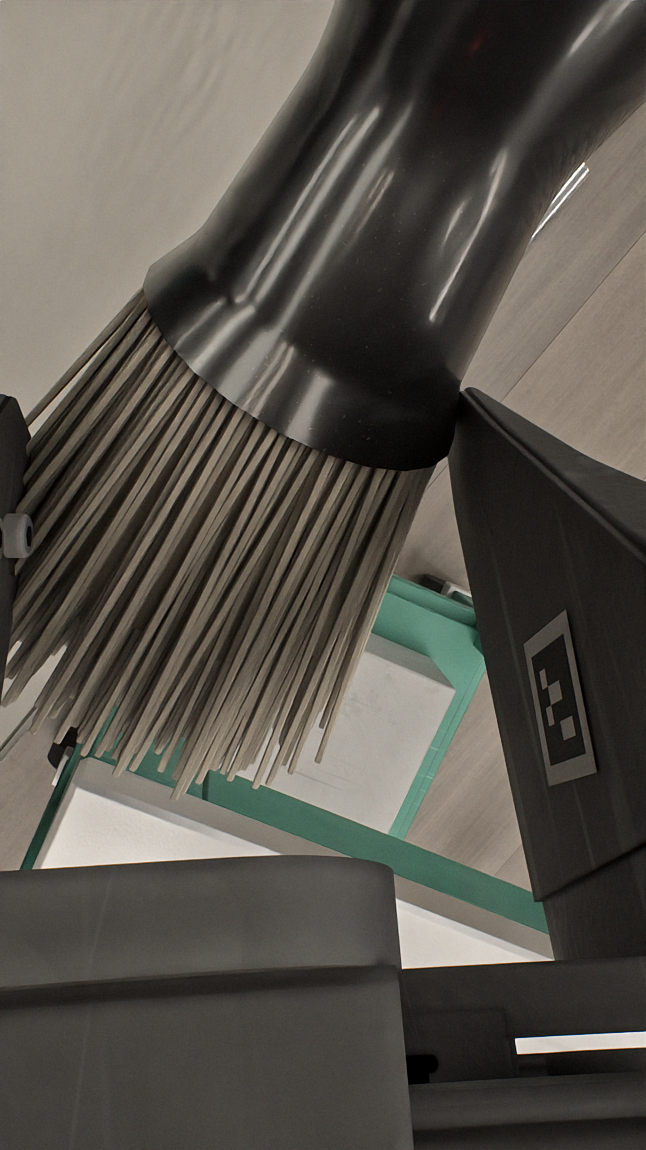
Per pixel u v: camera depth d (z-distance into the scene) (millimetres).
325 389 122
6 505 135
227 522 131
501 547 128
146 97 219
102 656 137
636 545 89
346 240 115
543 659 114
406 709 817
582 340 1102
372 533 138
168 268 130
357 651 153
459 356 128
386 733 819
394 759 824
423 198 112
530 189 115
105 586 137
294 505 130
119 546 135
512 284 1084
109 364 134
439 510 1119
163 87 219
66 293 224
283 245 117
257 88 221
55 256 222
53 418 144
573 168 118
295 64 221
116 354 134
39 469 145
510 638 127
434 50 104
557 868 117
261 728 153
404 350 121
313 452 125
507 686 130
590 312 1098
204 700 152
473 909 241
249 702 147
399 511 139
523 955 232
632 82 107
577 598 102
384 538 141
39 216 221
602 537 94
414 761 826
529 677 120
